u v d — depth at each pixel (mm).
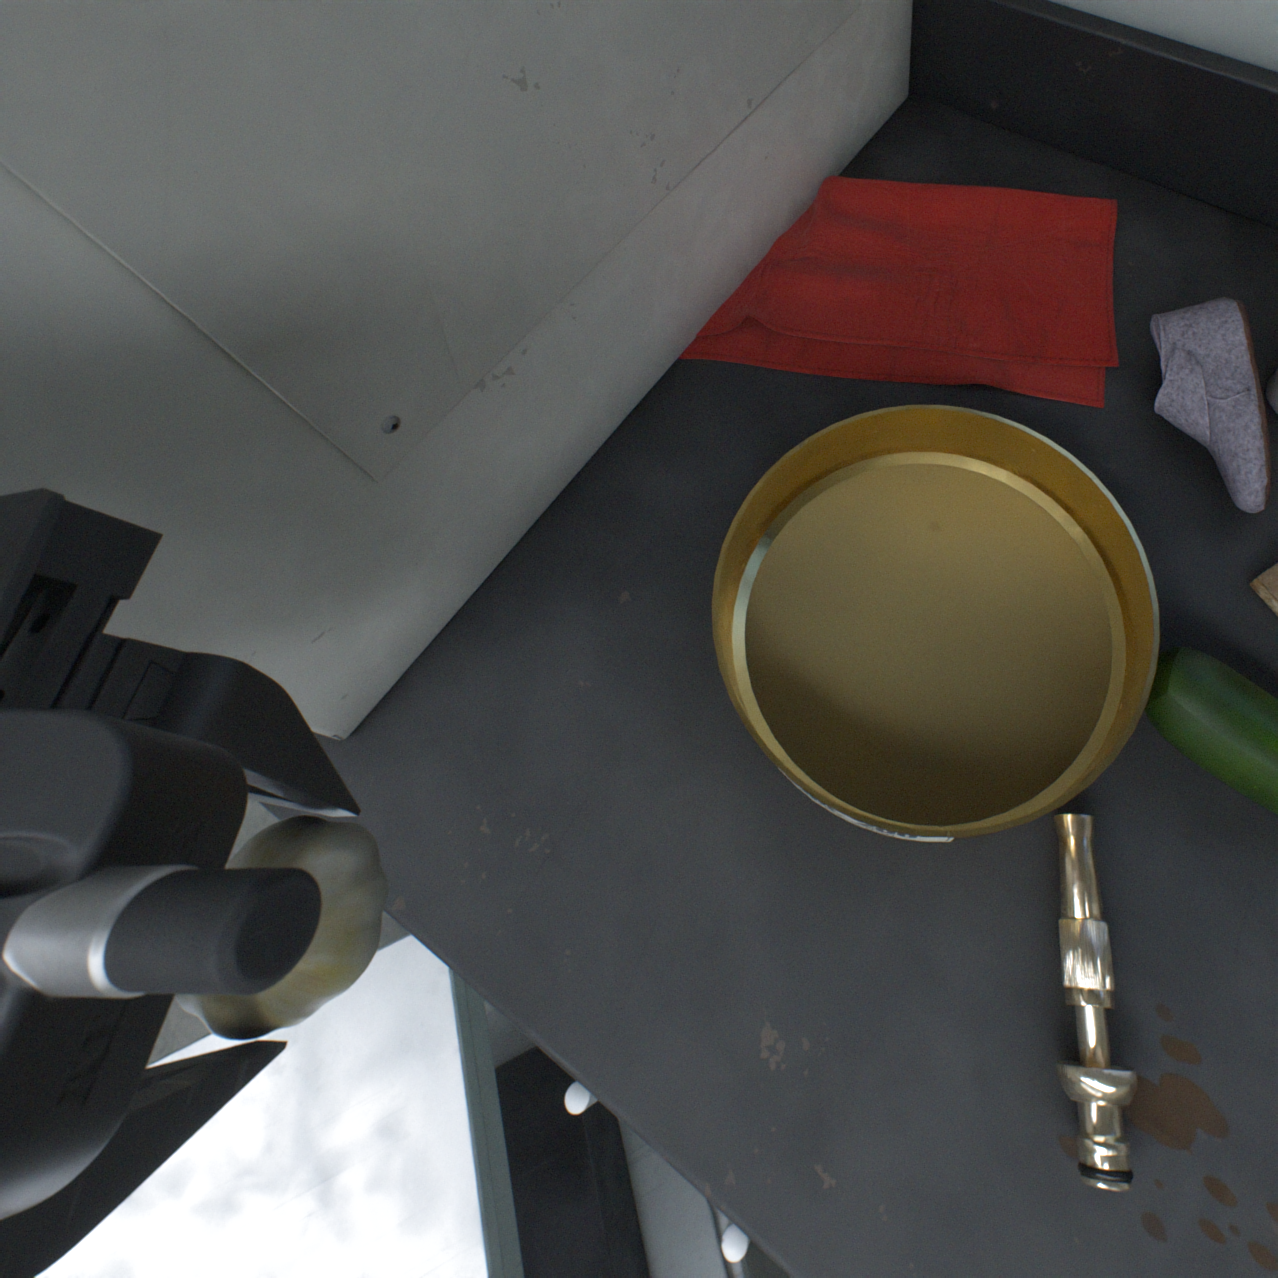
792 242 565
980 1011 345
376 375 319
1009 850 376
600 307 427
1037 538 447
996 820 373
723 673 361
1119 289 547
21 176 202
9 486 231
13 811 88
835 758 390
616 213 401
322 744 405
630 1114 330
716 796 390
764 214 534
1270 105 508
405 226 300
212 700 180
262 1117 448
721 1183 319
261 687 193
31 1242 145
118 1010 92
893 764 388
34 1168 84
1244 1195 316
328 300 286
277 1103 451
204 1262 421
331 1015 470
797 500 458
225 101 231
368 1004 472
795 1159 322
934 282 549
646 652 426
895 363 517
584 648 427
